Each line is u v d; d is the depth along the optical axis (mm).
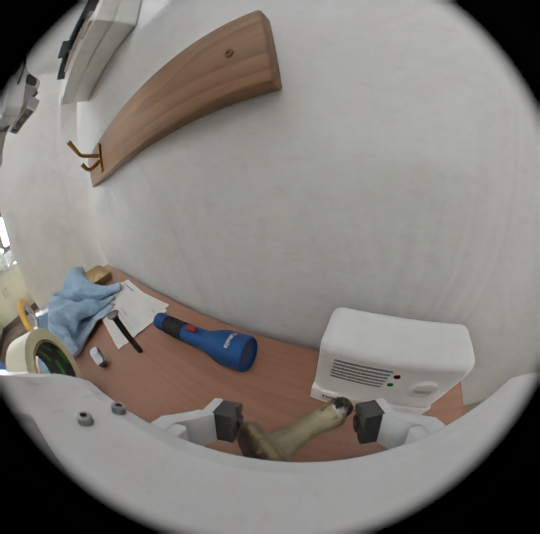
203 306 269
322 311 168
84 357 152
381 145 91
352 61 71
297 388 143
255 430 51
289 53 84
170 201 202
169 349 196
